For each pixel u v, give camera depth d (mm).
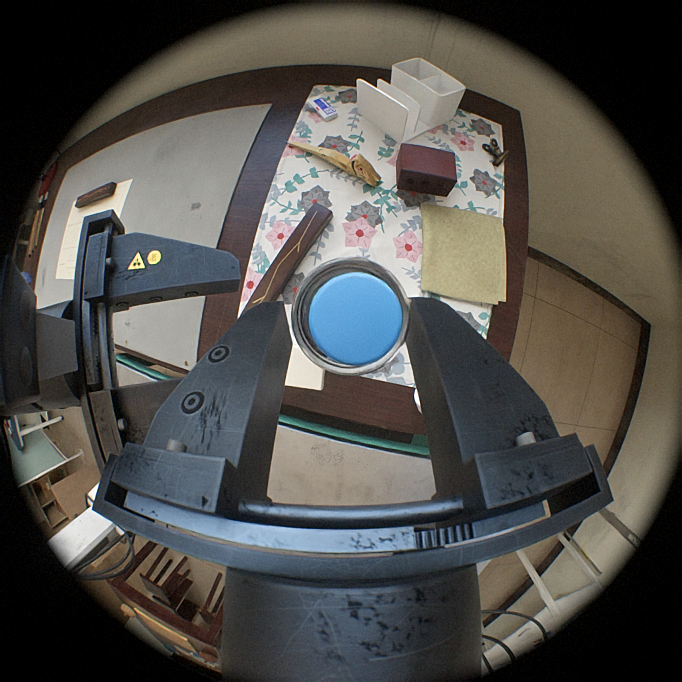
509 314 321
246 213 329
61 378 64
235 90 297
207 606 1007
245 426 62
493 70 201
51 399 64
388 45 218
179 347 355
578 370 1026
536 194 536
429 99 229
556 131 269
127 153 319
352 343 70
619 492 813
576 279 950
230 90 297
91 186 333
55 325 57
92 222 78
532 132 315
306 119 302
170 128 309
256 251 334
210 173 320
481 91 270
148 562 1486
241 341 87
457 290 318
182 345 355
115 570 1706
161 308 351
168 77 250
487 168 294
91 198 316
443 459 66
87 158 323
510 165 289
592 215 461
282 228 328
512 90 229
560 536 1126
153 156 319
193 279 106
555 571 995
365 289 68
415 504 51
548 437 53
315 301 68
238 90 297
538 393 1059
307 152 311
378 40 208
